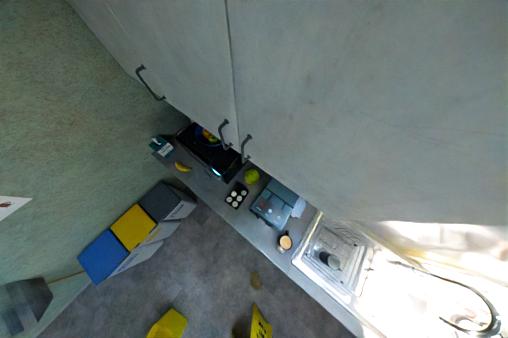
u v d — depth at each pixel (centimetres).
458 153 12.3
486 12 7.3
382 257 85.1
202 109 42.5
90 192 90.6
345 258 84.8
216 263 155.4
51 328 130.2
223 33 18.2
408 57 10.1
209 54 22.7
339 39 11.6
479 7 7.3
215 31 18.7
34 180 66.0
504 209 13.3
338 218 39.5
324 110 17.3
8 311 74.6
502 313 69.0
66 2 47.0
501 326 47.1
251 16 14.5
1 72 45.0
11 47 44.0
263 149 36.6
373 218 28.4
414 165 15.5
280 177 44.0
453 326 54.5
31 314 79.1
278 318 137.8
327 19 11.2
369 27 10.2
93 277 102.2
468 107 10.1
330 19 11.1
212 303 141.0
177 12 20.3
